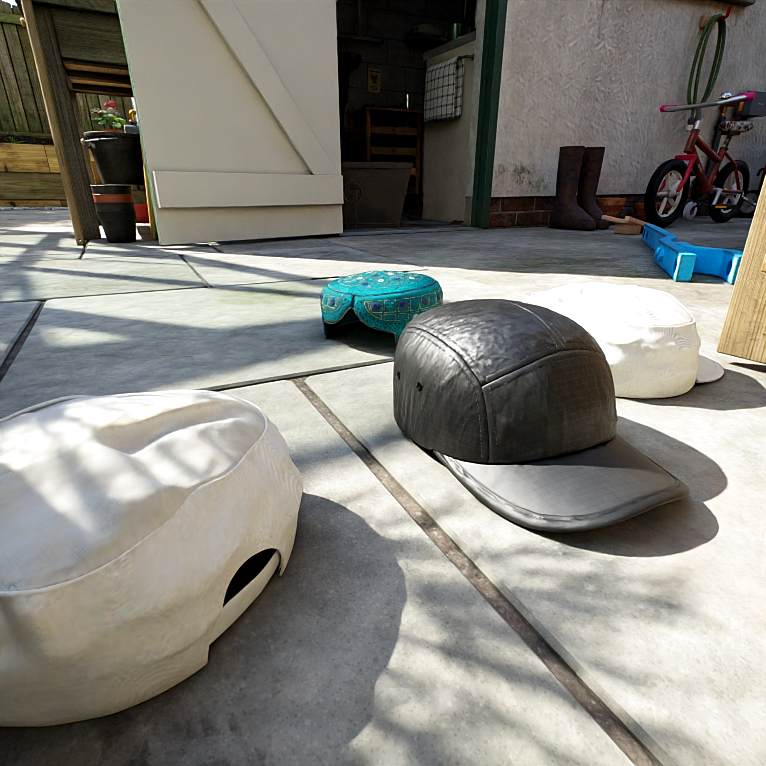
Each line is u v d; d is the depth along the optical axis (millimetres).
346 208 2481
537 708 212
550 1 2257
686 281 1124
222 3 1587
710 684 223
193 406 263
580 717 209
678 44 2663
